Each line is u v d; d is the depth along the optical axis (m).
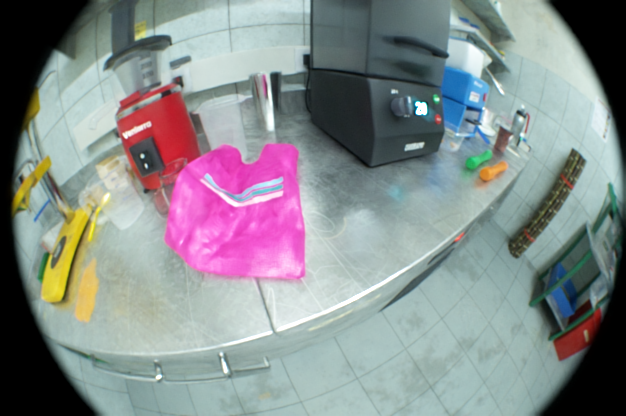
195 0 0.230
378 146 0.311
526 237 0.885
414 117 0.316
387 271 0.195
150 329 0.121
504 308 0.731
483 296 0.846
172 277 0.177
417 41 0.192
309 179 0.323
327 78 0.365
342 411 0.491
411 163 0.375
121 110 0.175
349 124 0.354
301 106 0.631
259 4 0.333
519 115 0.538
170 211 0.206
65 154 0.212
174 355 0.112
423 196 0.293
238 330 0.144
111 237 0.205
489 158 0.418
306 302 0.171
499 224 1.291
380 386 0.578
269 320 0.157
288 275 0.184
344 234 0.236
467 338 0.672
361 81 0.272
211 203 0.228
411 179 0.329
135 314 0.127
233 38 0.387
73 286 0.101
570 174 0.415
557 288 0.438
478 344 0.619
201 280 0.180
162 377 0.141
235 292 0.175
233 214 0.256
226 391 0.524
